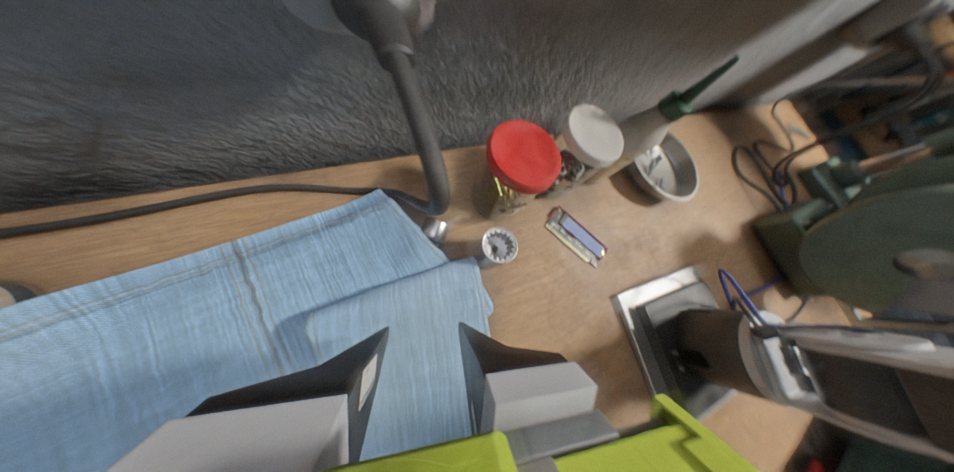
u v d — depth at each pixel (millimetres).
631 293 284
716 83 401
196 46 122
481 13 157
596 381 245
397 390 177
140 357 152
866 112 1017
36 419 133
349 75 164
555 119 323
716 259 366
